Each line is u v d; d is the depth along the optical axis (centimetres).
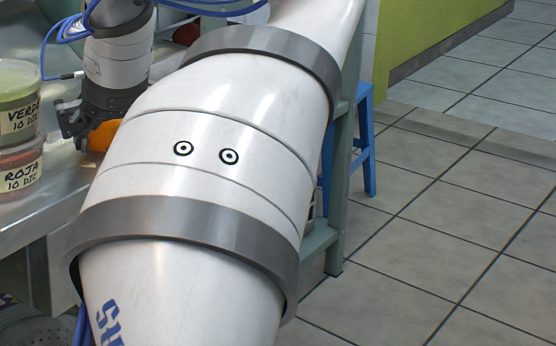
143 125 34.1
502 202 253.1
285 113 34.5
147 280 28.6
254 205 31.2
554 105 324.9
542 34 410.2
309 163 34.7
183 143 32.3
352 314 201.6
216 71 35.6
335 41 40.1
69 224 96.1
